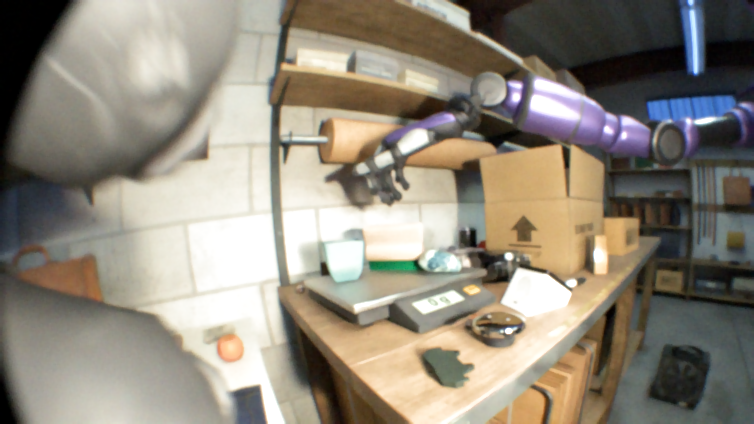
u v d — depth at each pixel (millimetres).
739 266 1919
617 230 979
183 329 606
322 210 899
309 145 838
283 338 836
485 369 311
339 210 941
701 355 1007
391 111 945
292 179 816
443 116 546
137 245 495
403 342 399
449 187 1274
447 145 990
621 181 3276
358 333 437
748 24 795
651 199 2984
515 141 1460
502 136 1325
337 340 410
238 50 597
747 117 369
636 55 2097
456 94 1251
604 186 3492
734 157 1945
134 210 478
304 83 620
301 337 792
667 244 2645
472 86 511
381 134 809
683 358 1020
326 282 596
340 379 793
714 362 1271
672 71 1824
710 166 2232
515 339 383
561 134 530
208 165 625
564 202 692
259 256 770
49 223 255
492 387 273
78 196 329
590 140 526
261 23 616
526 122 525
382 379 300
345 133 731
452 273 618
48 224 252
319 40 777
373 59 711
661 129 459
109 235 425
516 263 687
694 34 1056
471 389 273
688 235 2648
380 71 737
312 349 817
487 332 347
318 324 479
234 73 612
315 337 454
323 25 711
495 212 870
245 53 616
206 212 641
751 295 1818
